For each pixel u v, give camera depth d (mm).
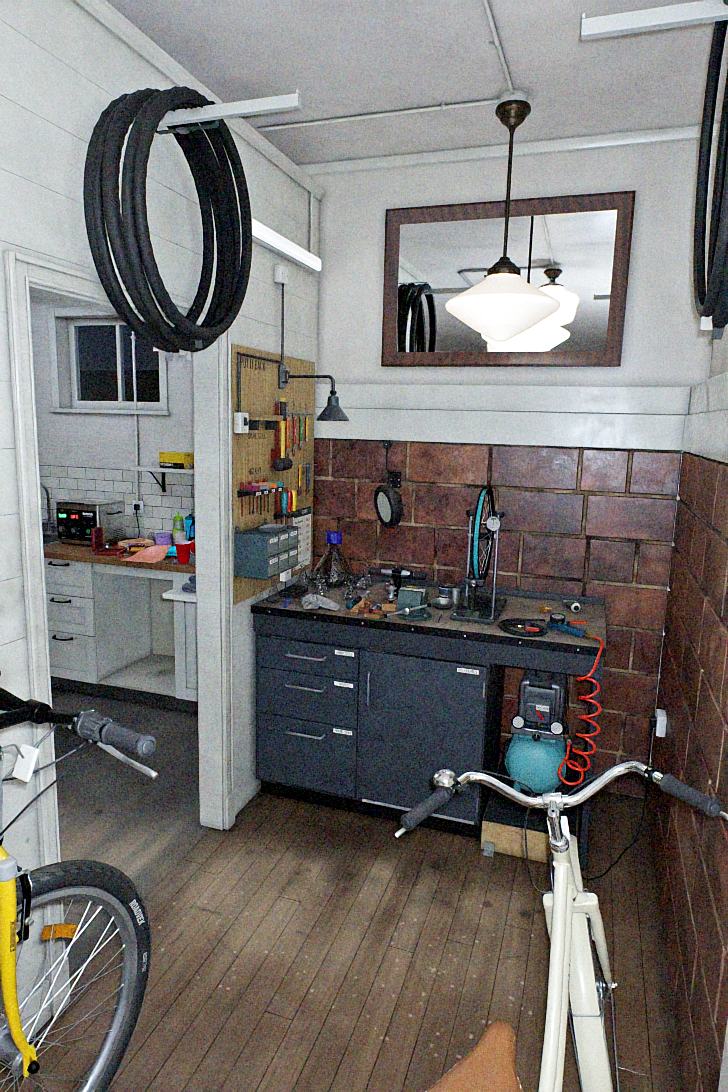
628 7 2007
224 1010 2005
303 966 2174
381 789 2899
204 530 2684
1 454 1664
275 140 3032
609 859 2754
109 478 4568
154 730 3777
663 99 2561
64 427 4633
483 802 2883
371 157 3190
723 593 1803
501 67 2362
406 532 3382
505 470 3182
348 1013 2006
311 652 2906
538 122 2783
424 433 3272
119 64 1945
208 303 2471
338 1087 1782
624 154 2882
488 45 2227
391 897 2500
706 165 1653
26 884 1187
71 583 4090
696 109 2634
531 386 3097
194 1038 1912
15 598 1740
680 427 2913
